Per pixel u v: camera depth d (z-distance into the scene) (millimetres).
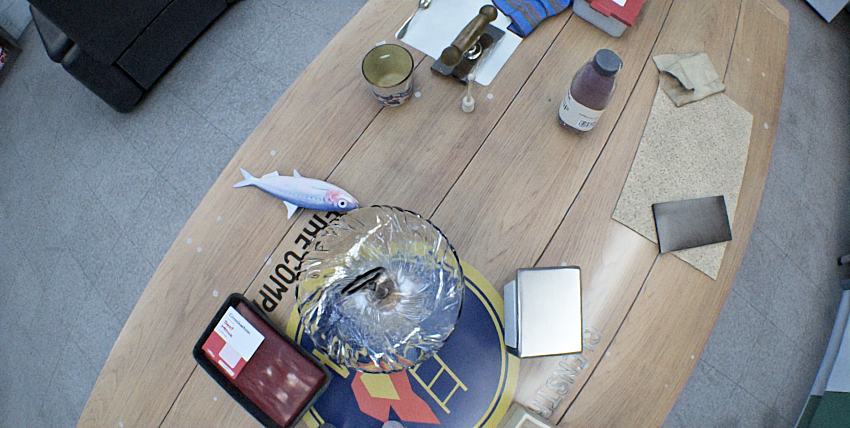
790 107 1542
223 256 721
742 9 819
